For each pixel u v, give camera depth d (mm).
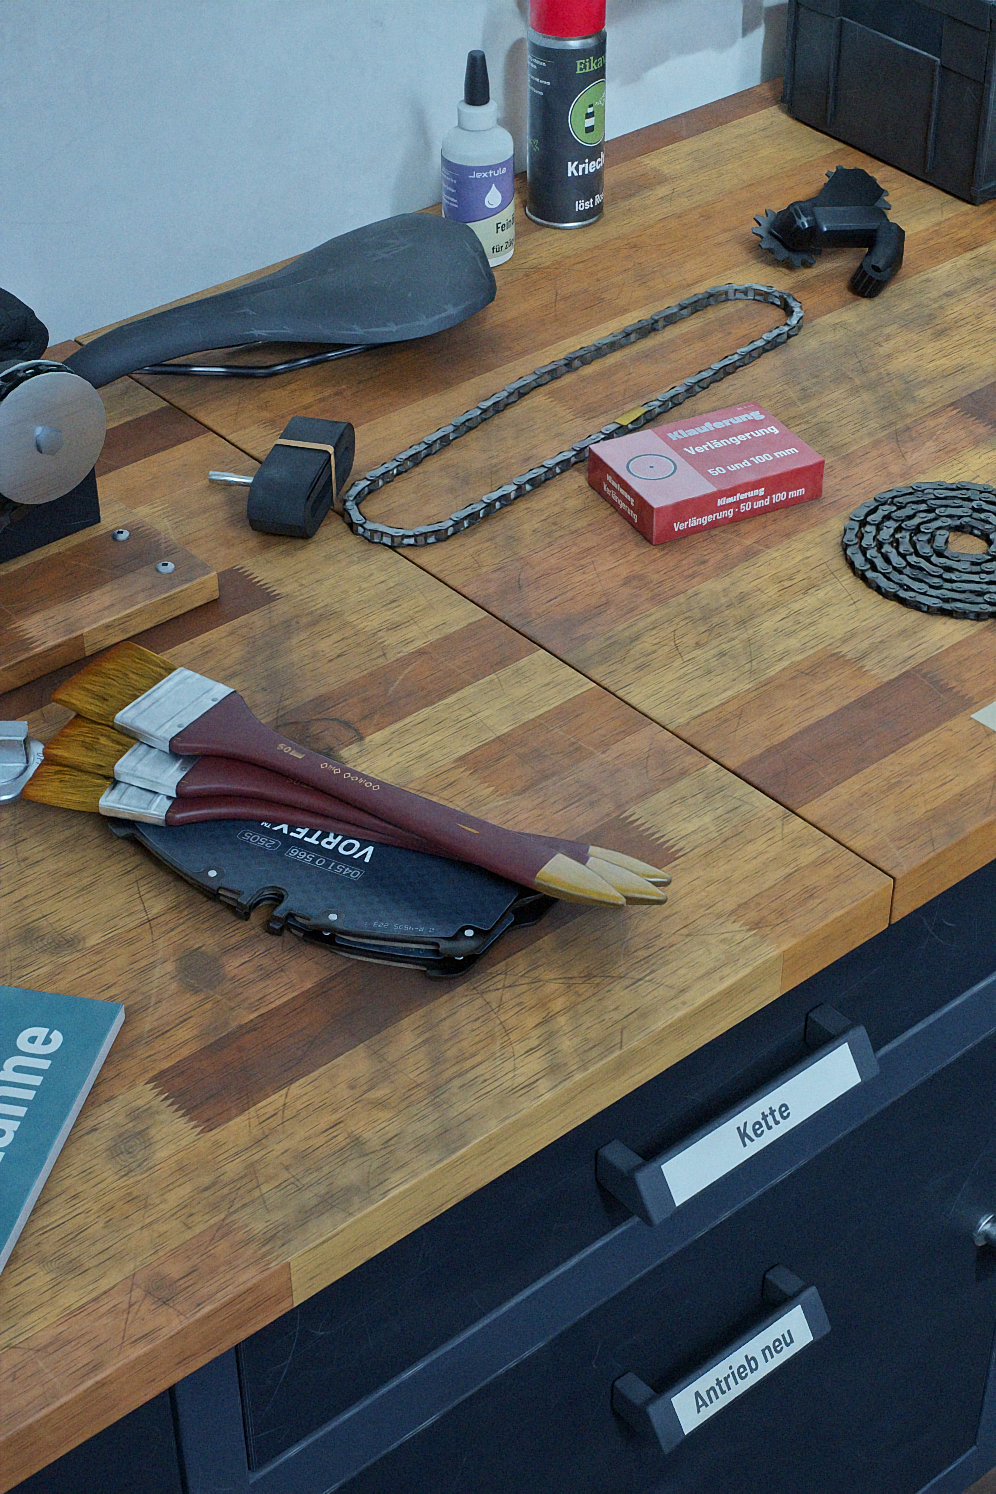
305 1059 1052
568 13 1588
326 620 1311
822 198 1652
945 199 1713
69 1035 1051
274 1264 963
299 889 1111
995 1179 1458
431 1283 1103
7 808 1187
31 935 1115
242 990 1086
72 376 1246
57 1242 973
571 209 1669
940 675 1270
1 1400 913
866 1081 1200
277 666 1278
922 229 1676
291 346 1549
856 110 1759
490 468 1433
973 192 1689
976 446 1450
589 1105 1059
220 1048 1058
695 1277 1266
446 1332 1131
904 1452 1562
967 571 1335
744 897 1134
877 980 1247
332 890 1110
